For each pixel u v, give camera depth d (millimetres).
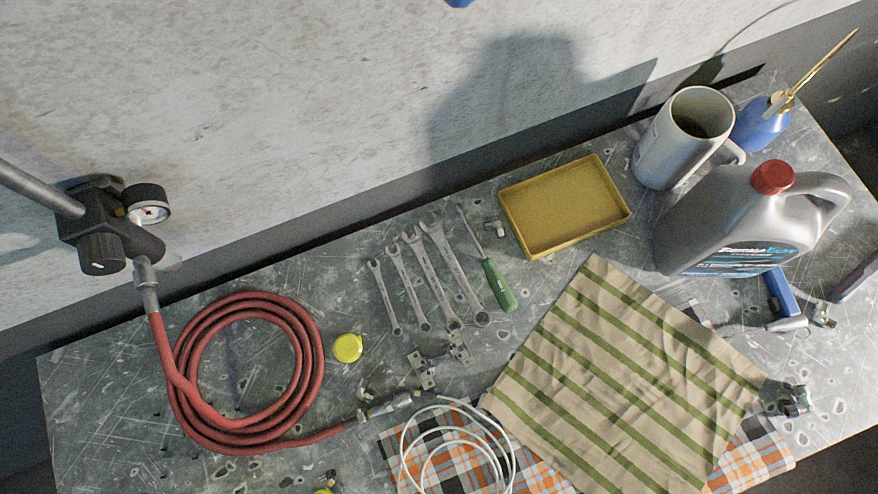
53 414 831
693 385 809
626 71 806
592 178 925
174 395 823
